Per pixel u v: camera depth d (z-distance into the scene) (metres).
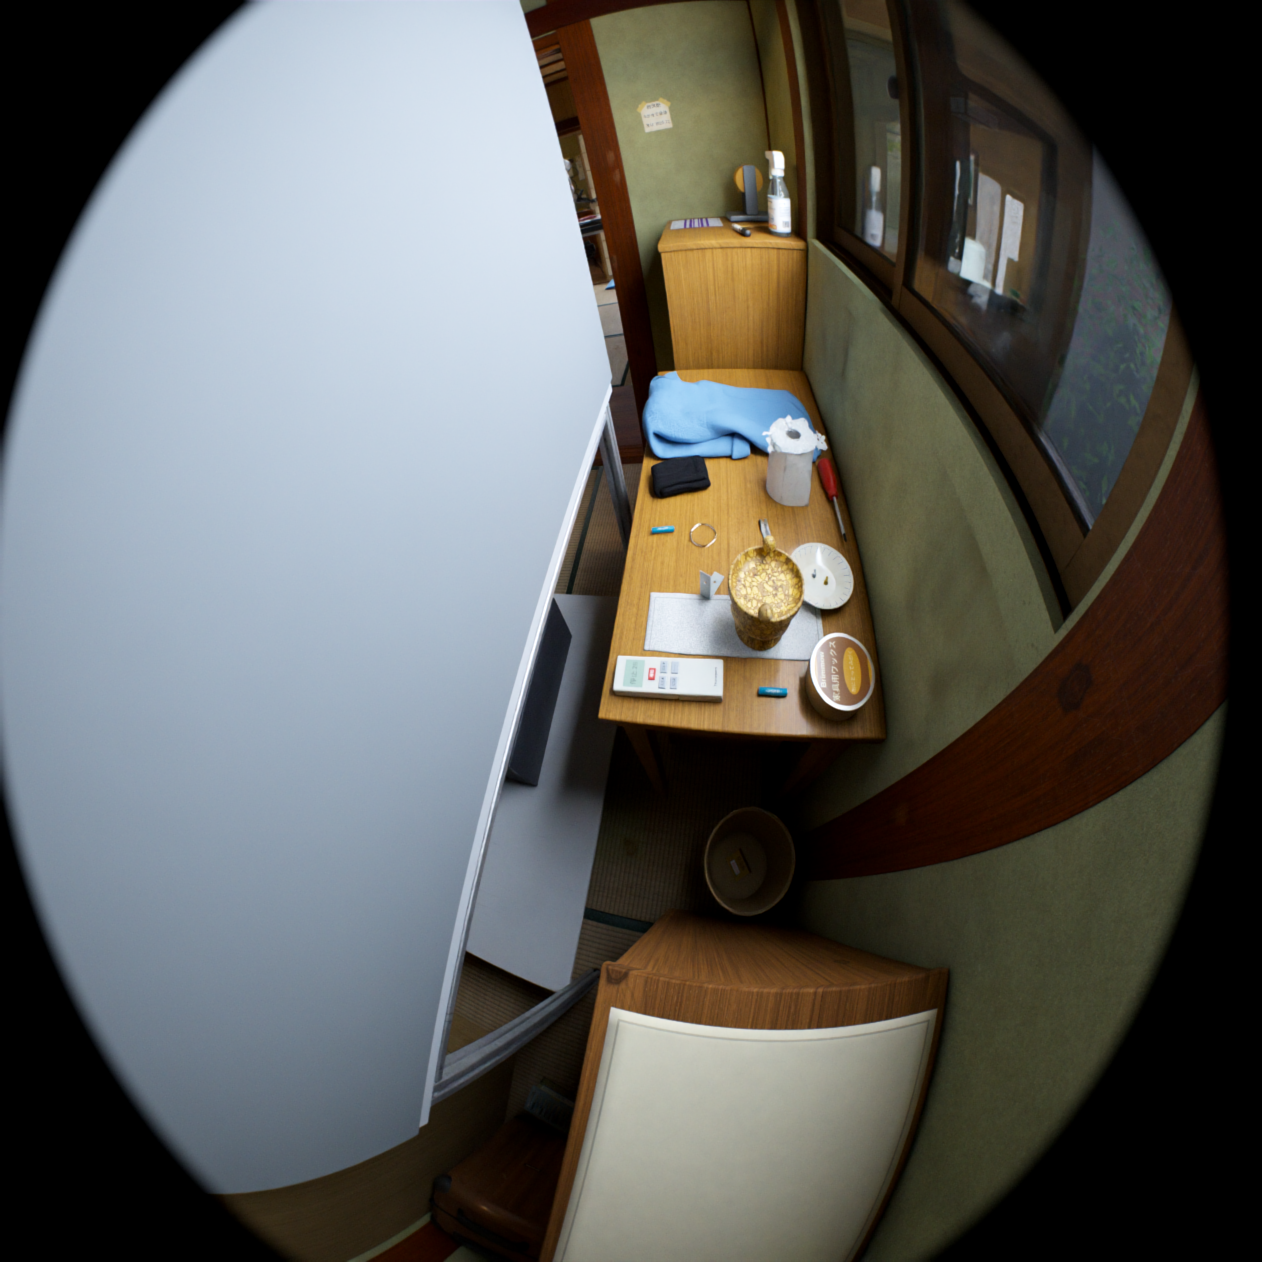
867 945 0.363
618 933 0.974
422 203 0.197
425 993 0.244
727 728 0.508
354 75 0.082
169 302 0.055
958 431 0.259
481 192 0.258
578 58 0.593
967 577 0.267
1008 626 0.199
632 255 1.189
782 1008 0.217
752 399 0.849
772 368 0.954
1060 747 0.120
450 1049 0.663
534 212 0.357
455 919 0.302
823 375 0.737
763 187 0.870
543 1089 0.694
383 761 0.234
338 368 0.172
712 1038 0.219
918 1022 0.162
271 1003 0.105
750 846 1.009
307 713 0.174
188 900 0.077
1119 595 0.070
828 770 0.701
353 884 0.194
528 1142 0.547
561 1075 0.761
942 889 0.237
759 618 0.463
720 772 1.146
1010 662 0.194
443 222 0.225
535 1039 0.834
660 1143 0.172
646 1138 0.177
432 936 0.267
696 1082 0.200
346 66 0.071
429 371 0.252
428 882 0.271
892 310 0.388
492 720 0.376
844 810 0.573
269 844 0.137
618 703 0.565
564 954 0.789
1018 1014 0.072
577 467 0.567
